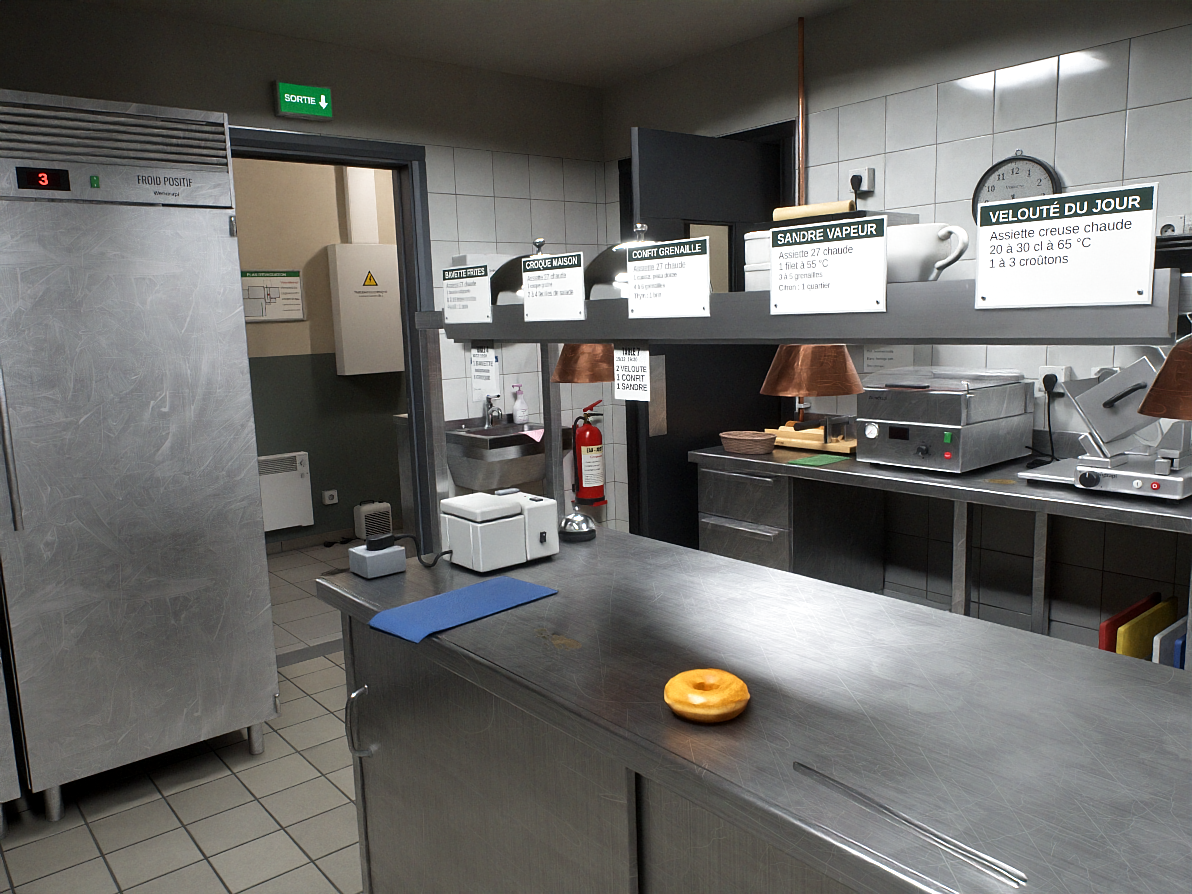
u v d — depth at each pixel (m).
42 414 2.395
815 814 0.865
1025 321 0.855
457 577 1.700
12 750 2.424
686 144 3.350
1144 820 0.836
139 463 2.558
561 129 4.312
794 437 3.353
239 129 3.362
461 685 1.433
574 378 1.608
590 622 1.426
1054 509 2.352
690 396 3.489
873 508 3.413
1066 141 2.824
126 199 2.476
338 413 5.685
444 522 1.786
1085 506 2.291
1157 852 0.787
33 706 2.446
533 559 1.779
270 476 5.341
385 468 5.928
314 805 2.614
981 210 0.869
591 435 4.400
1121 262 0.780
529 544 1.767
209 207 2.808
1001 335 0.878
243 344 2.710
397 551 1.737
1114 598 2.880
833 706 1.096
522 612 1.486
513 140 4.147
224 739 3.054
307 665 3.688
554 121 4.282
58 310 2.396
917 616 1.399
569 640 1.349
